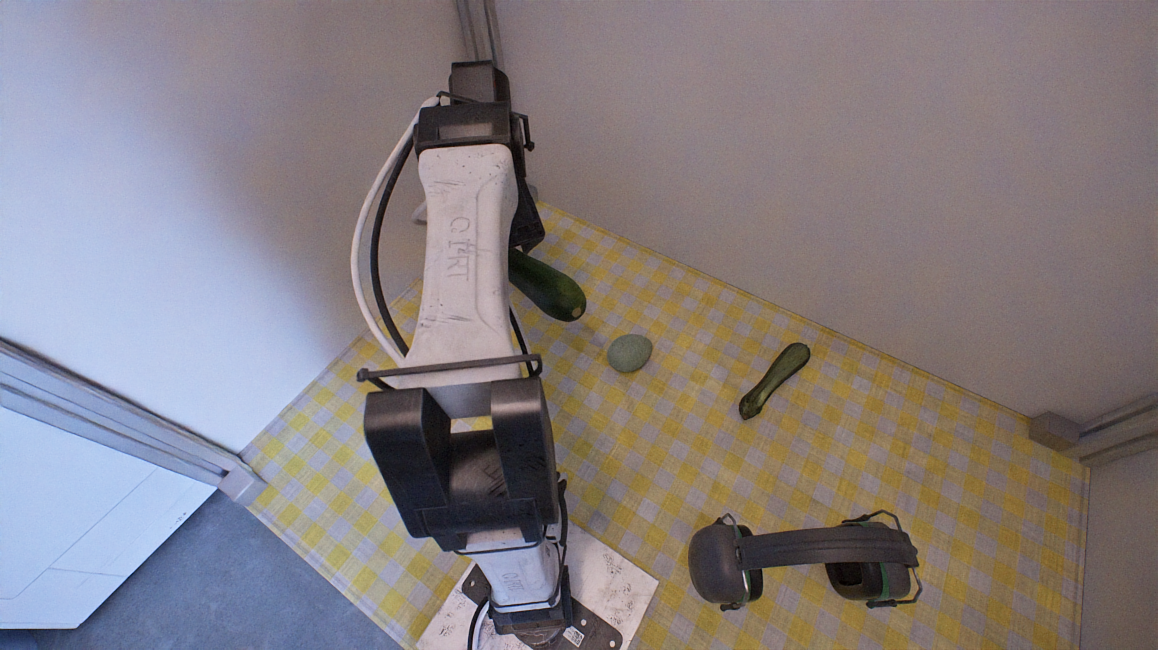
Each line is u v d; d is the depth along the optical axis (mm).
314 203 647
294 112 570
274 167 578
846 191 626
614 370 788
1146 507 580
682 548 641
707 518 661
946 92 490
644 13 601
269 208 596
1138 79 410
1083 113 445
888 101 525
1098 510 640
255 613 1282
